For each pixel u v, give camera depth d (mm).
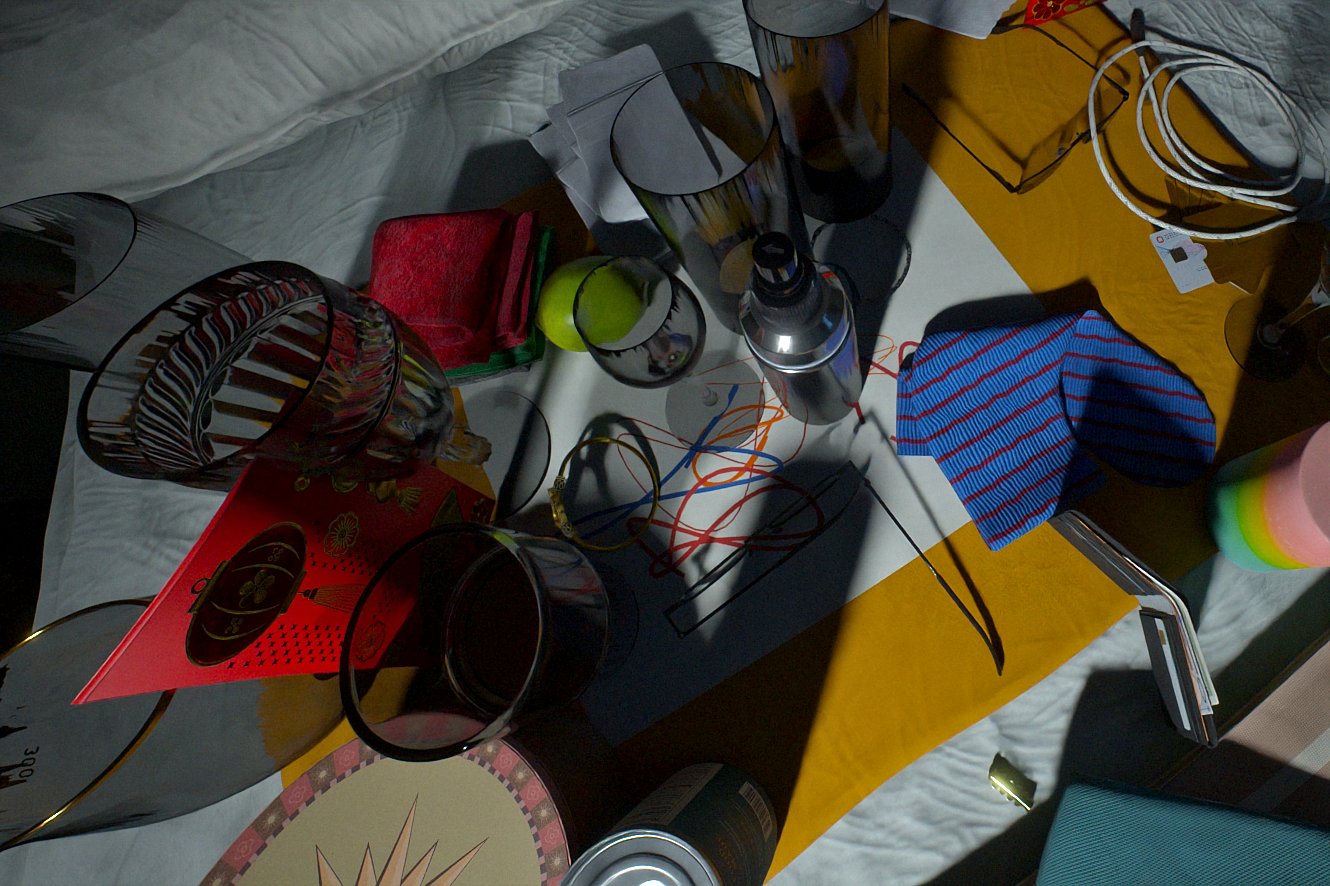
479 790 232
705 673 314
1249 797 278
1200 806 264
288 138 407
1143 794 267
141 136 358
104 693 161
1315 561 275
